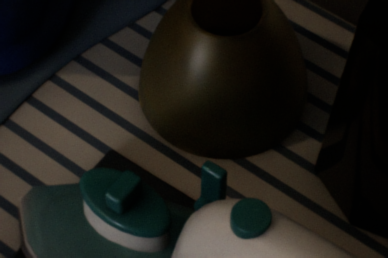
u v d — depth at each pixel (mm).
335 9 715
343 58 656
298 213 586
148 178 593
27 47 640
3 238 575
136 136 618
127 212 464
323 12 680
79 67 649
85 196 470
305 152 612
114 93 637
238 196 593
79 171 602
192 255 427
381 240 576
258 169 604
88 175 476
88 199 469
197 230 423
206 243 417
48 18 654
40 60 651
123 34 666
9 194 592
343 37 666
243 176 601
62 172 602
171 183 598
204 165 446
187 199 584
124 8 678
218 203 427
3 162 606
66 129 620
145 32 667
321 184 598
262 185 598
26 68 647
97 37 663
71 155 609
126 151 611
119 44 661
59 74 646
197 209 468
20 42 636
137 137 617
